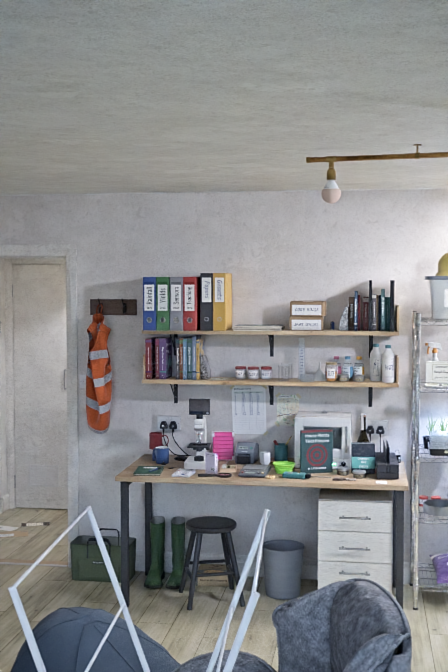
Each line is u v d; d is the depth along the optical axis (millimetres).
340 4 1905
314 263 5760
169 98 2874
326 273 5752
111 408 6005
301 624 3059
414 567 5297
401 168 4652
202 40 2186
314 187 5578
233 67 2460
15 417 7657
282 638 3142
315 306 5580
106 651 3716
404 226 5666
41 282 7561
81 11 1953
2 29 2092
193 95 2828
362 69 2486
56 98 2874
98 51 2290
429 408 5703
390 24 2053
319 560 5222
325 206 5731
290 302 5612
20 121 3285
